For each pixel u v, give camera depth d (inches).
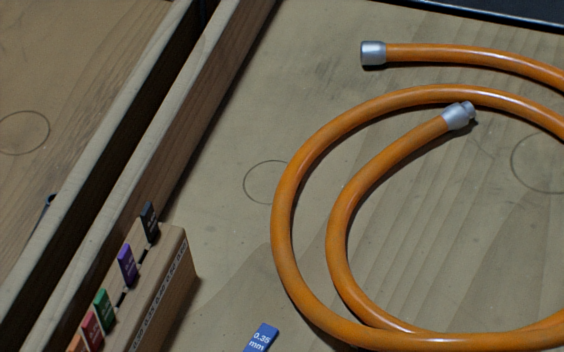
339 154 49.26
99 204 49.75
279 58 52.67
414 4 56.39
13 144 53.46
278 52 52.88
